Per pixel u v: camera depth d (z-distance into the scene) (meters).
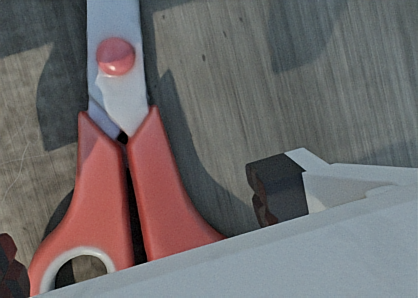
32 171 0.123
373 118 0.140
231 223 0.134
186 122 0.130
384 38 0.139
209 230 0.124
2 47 0.119
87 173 0.115
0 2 0.118
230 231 0.135
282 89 0.134
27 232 0.124
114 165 0.116
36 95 0.122
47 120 0.123
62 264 0.118
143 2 0.125
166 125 0.129
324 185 0.080
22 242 0.124
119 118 0.118
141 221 0.121
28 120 0.122
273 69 0.133
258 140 0.134
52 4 0.121
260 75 0.132
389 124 0.141
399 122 0.142
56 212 0.125
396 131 0.142
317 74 0.136
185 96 0.129
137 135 0.117
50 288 0.117
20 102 0.121
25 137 0.122
